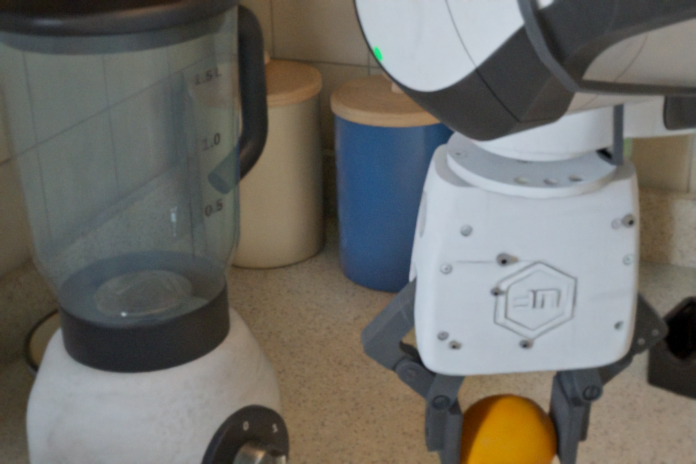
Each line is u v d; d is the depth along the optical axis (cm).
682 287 109.3
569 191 49.6
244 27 72.8
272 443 72.7
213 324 70.5
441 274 52.2
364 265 109.8
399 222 106.6
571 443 59.1
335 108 106.2
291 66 116.5
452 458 58.6
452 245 51.6
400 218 106.5
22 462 87.1
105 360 68.8
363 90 108.5
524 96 33.4
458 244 51.5
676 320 95.8
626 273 53.2
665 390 93.2
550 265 52.4
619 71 34.5
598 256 52.5
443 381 56.6
